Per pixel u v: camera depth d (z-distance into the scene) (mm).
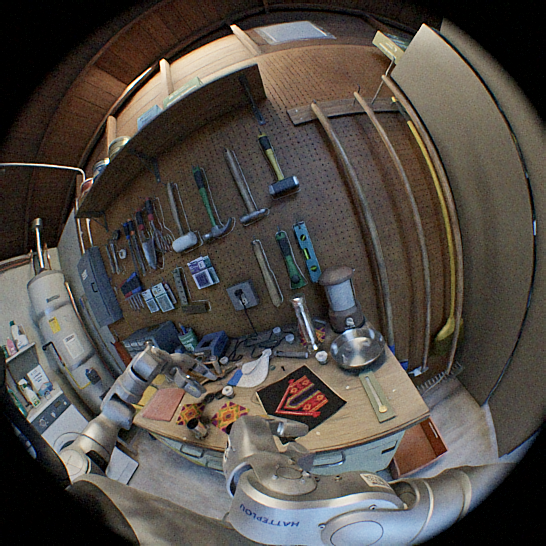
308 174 581
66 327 669
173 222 677
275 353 538
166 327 729
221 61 477
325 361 429
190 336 727
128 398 187
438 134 378
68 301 781
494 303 354
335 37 330
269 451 91
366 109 394
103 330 978
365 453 242
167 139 517
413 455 360
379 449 237
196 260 638
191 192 637
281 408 322
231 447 102
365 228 607
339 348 450
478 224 390
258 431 116
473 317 512
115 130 620
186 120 463
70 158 500
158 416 336
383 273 564
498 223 270
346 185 575
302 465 98
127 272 776
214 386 467
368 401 259
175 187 636
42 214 505
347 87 436
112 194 618
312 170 575
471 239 462
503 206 218
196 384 401
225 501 360
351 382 329
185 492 378
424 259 497
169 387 496
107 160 490
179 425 308
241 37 341
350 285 491
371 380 300
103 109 436
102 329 978
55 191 545
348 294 488
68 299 792
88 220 719
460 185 416
